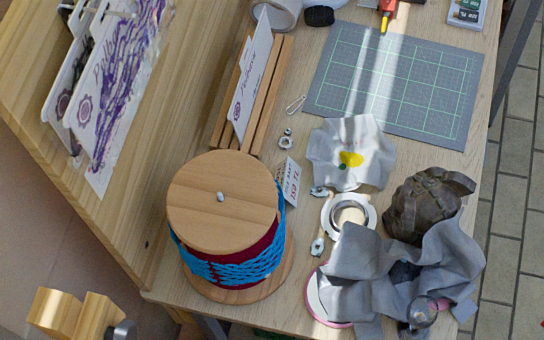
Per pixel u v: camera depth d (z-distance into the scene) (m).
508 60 1.807
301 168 1.234
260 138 1.233
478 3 1.353
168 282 1.161
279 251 1.057
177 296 1.150
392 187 1.212
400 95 1.285
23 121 0.648
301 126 1.272
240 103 1.193
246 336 1.722
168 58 1.011
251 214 0.966
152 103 0.985
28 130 0.661
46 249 0.967
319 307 1.119
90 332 0.633
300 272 1.156
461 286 1.103
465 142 1.237
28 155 0.866
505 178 2.053
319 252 1.161
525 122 2.130
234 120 1.177
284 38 1.358
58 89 0.660
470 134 1.247
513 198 2.024
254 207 0.970
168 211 0.975
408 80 1.298
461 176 1.057
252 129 1.241
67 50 0.704
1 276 0.855
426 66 1.309
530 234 1.974
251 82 1.234
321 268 1.107
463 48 1.326
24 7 0.608
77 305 0.633
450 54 1.318
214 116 1.292
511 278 1.922
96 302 0.645
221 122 1.251
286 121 1.279
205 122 1.276
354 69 1.314
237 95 1.171
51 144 0.713
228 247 0.947
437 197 1.055
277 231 0.996
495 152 2.092
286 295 1.141
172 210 0.975
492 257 1.952
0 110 0.624
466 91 1.281
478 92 1.283
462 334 1.865
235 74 1.293
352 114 1.273
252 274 1.045
